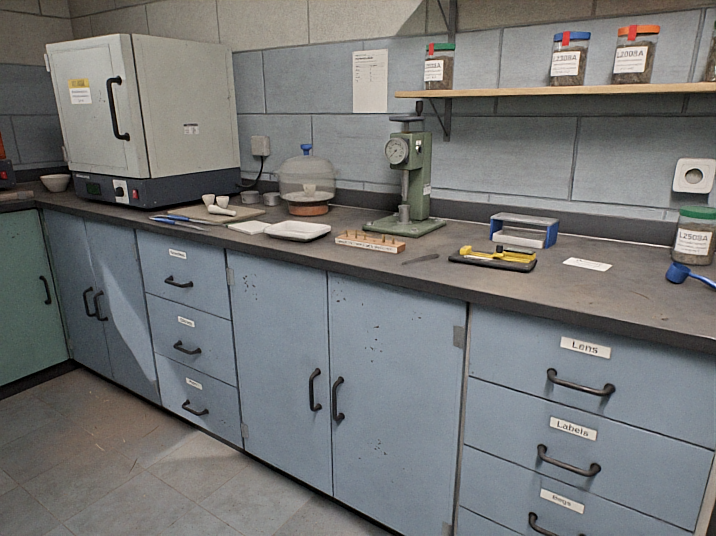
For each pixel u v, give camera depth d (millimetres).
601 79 1361
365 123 1826
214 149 2038
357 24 1739
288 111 2018
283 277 1421
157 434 2029
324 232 1475
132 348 2051
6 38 2496
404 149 1448
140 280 1873
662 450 949
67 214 2068
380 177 1850
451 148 1661
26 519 1613
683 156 1301
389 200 1832
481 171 1623
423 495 1333
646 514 1004
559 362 1020
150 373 2019
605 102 1370
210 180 2048
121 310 2019
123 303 1995
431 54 1464
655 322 892
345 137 1892
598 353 968
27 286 2221
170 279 1739
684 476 939
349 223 1672
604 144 1398
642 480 986
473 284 1090
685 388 898
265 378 1593
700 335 843
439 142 1680
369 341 1299
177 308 1782
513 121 1523
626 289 1053
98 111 1832
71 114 1945
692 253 1195
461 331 1124
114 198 1945
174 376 1920
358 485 1472
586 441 1032
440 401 1218
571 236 1482
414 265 1224
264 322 1522
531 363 1056
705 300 990
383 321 1254
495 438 1157
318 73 1886
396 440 1336
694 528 954
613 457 1008
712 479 928
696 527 967
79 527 1581
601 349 963
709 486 934
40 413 2176
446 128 1644
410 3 1611
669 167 1325
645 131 1335
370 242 1359
